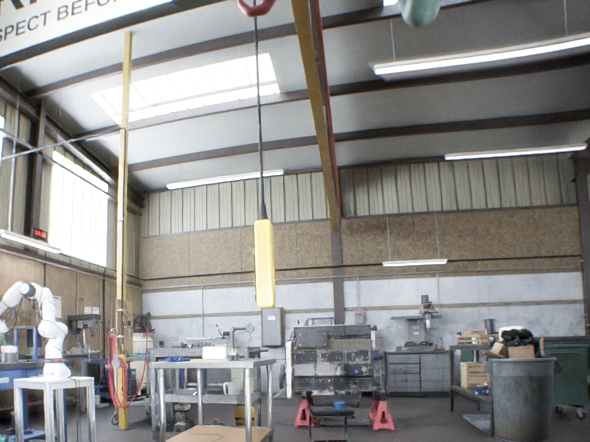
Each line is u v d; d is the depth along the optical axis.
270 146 7.901
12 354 2.972
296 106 6.801
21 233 6.311
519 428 3.206
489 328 6.885
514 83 5.852
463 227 7.896
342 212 8.801
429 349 7.881
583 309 7.219
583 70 5.521
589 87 5.848
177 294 9.602
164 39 5.295
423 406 6.163
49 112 6.816
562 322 7.326
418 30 5.006
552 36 4.972
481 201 7.989
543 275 7.447
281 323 8.879
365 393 8.286
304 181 9.048
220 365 2.678
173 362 2.770
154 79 6.117
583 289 7.154
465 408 5.741
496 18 4.745
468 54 4.327
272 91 6.422
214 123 7.341
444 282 7.997
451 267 7.952
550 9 4.601
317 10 2.739
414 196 8.378
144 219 10.134
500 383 3.344
